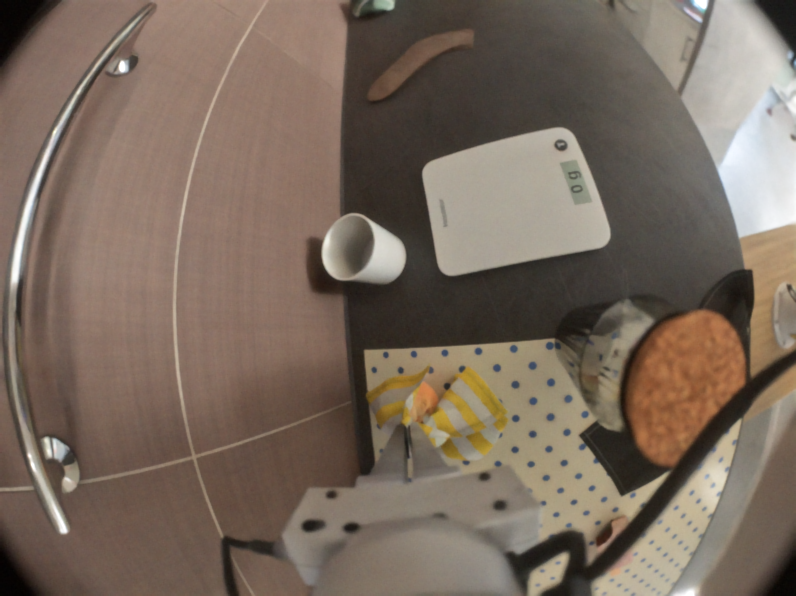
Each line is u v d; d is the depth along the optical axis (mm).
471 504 97
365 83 436
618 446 226
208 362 215
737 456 427
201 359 209
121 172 132
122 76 97
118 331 138
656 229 222
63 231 88
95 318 119
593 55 233
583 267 270
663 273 218
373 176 411
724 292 167
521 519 81
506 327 312
